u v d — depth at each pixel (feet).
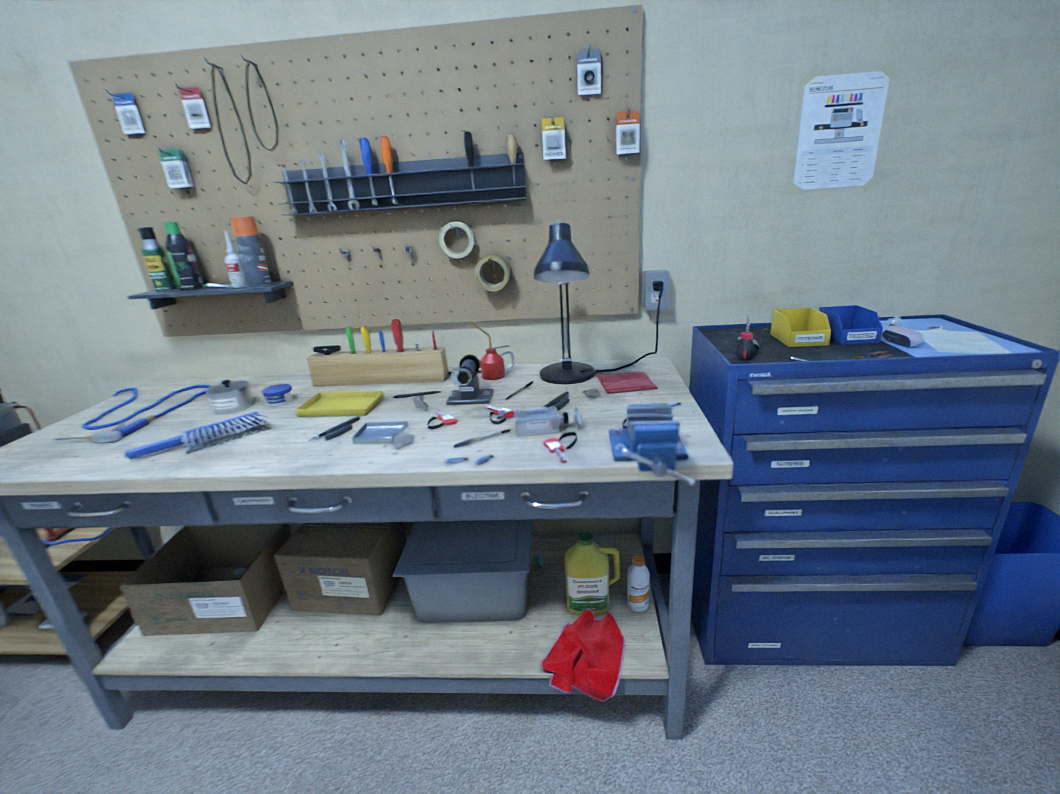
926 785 4.111
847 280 5.057
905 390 4.035
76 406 6.160
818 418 4.170
